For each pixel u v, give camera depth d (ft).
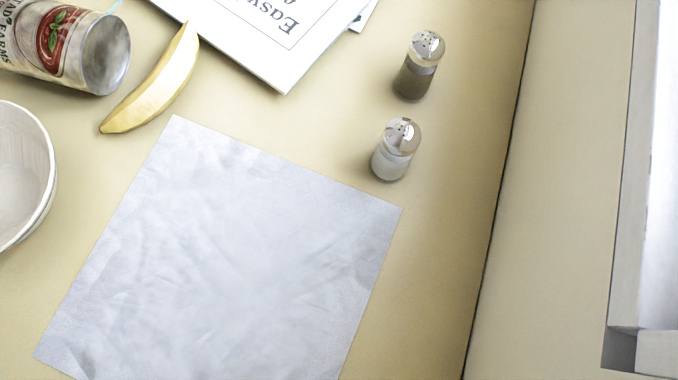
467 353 1.312
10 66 1.355
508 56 1.644
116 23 1.413
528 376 0.918
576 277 0.858
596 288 0.781
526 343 0.973
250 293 1.318
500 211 1.419
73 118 1.468
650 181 0.729
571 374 0.773
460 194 1.459
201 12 1.557
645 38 0.868
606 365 0.705
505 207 1.384
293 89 1.548
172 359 1.247
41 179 1.358
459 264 1.385
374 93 1.561
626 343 0.717
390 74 1.590
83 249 1.334
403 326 1.316
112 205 1.382
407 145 1.206
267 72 1.491
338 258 1.366
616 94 0.918
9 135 1.337
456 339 1.312
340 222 1.403
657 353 0.593
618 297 0.713
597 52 1.067
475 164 1.496
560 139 1.131
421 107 1.554
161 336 1.265
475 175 1.484
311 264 1.356
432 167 1.484
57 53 1.284
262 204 1.407
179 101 1.509
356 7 1.611
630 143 0.814
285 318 1.301
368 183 1.453
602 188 0.864
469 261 1.389
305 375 1.254
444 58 1.625
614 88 0.934
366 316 1.319
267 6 1.585
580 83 1.112
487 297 1.296
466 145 1.517
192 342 1.265
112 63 1.451
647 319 0.654
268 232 1.380
